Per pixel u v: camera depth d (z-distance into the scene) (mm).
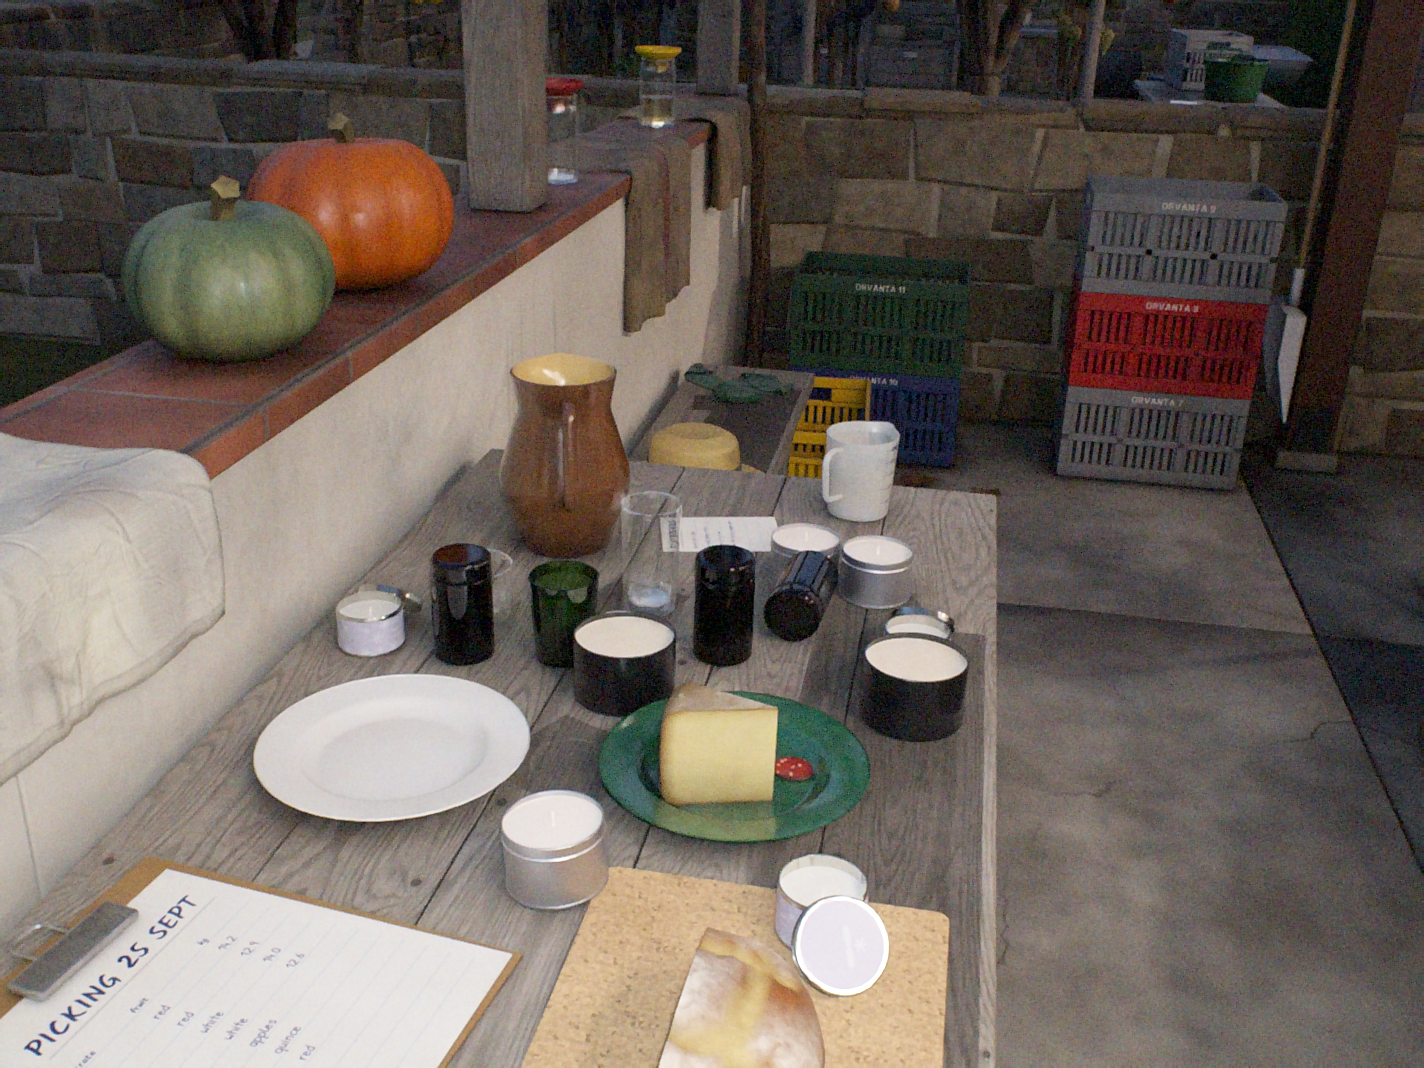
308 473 1509
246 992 971
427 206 1735
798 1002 881
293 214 1510
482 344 2022
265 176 1708
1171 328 4166
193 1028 938
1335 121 3990
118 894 1065
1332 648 3127
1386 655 3103
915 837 1166
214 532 1234
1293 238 4155
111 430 1298
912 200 4304
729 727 1164
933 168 4256
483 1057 926
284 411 1415
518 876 1061
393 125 4532
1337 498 3983
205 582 1225
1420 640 3175
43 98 4729
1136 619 3235
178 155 4710
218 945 1014
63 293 4997
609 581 1608
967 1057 938
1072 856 2390
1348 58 12835
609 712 1328
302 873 1100
